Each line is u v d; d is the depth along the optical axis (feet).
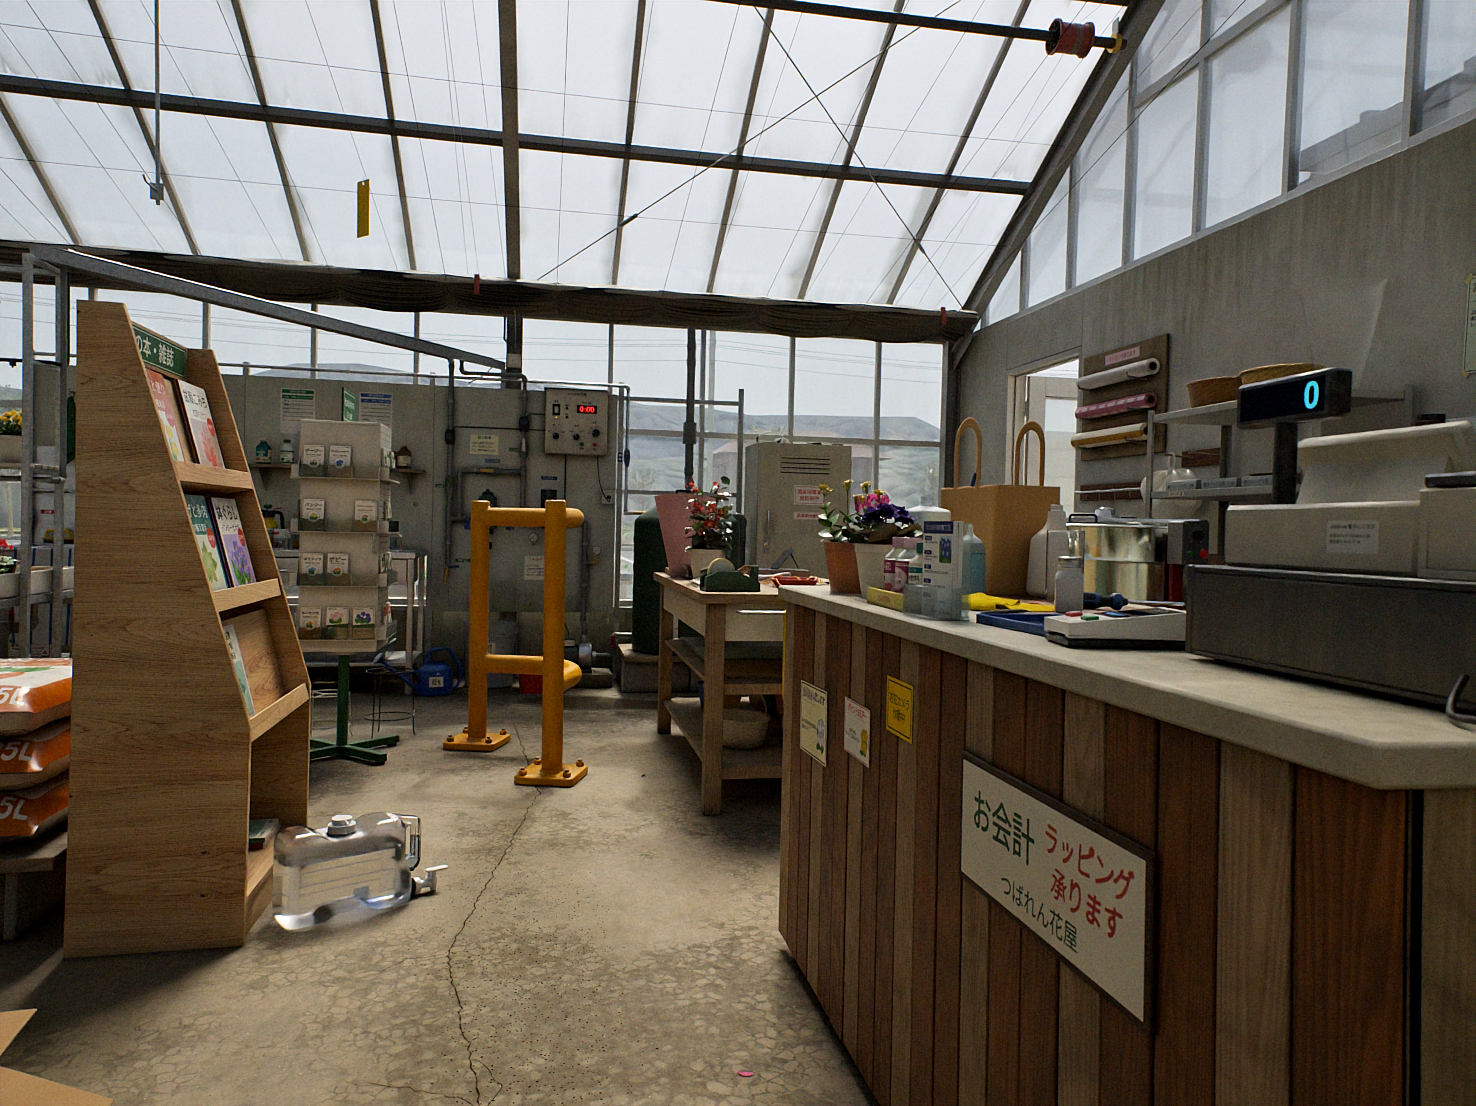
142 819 7.664
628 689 19.732
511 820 11.146
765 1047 6.438
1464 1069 2.385
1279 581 3.317
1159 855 3.165
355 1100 5.792
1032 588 7.103
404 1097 5.824
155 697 7.663
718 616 11.467
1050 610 5.863
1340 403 3.293
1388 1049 2.355
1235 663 3.676
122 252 18.267
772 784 12.950
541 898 8.866
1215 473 14.415
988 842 4.282
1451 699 2.627
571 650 20.459
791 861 7.633
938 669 4.901
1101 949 3.431
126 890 7.654
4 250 17.954
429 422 20.811
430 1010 6.835
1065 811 3.671
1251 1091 2.760
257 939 7.941
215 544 8.533
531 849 10.177
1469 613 2.661
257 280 18.952
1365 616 2.980
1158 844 3.171
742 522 21.320
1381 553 3.033
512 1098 5.825
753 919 8.497
